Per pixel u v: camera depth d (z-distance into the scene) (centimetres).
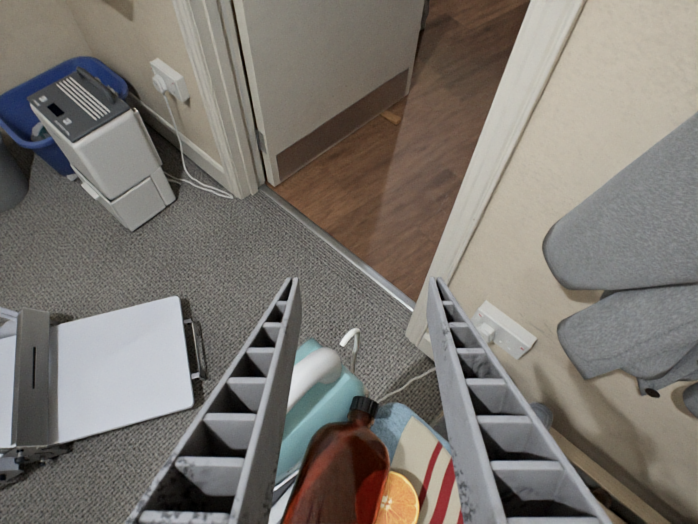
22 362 123.6
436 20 245.5
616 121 57.3
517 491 8.5
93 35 178.9
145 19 135.3
